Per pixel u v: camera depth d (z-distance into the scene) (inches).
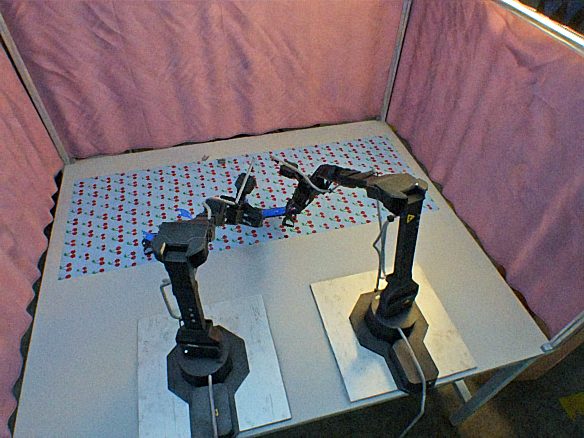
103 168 60.27
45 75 51.51
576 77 33.87
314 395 37.52
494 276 47.25
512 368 45.49
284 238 50.97
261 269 47.61
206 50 54.88
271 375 38.46
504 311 43.95
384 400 37.62
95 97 55.43
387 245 50.41
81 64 51.75
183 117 61.58
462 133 51.53
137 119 59.72
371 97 68.07
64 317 42.78
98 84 54.59
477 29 44.64
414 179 32.99
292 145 64.78
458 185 53.71
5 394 35.10
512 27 39.49
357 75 63.45
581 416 63.12
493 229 47.96
